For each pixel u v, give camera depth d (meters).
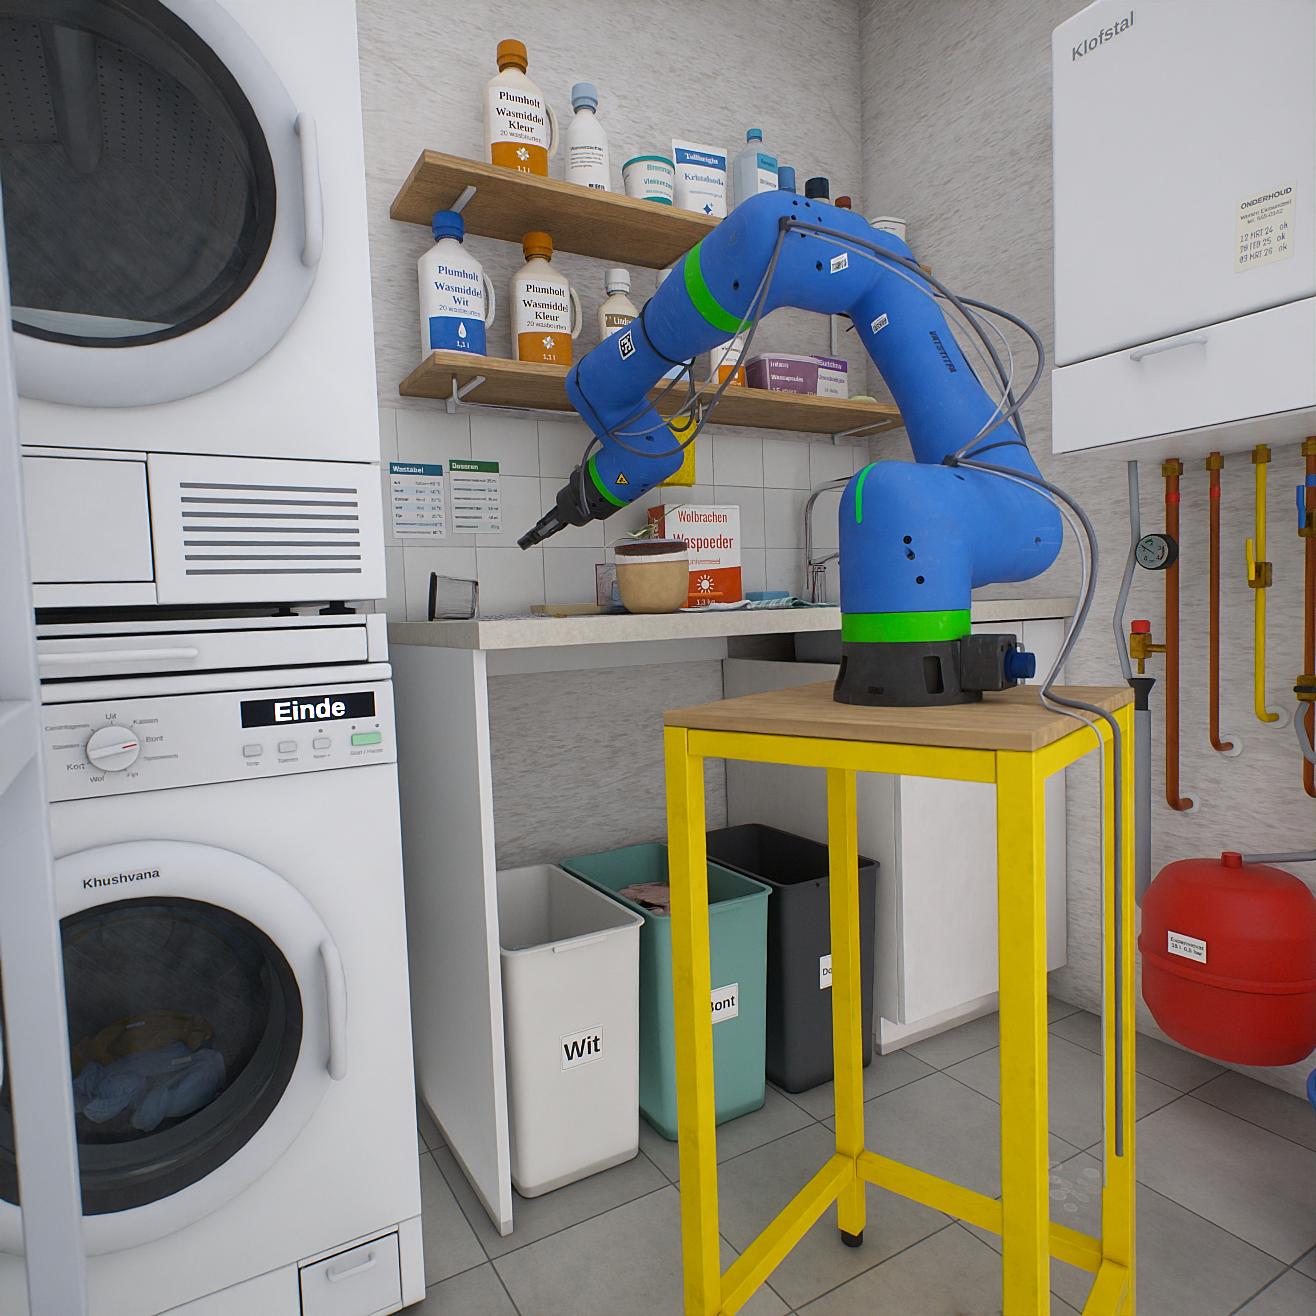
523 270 1.715
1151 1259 1.194
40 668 0.909
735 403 1.913
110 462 0.937
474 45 1.795
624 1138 1.437
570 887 1.670
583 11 1.913
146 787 0.961
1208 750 1.658
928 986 1.721
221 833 1.004
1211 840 1.663
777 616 1.460
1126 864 0.979
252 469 1.009
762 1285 1.173
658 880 1.899
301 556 1.038
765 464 2.195
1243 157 1.247
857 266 1.087
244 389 1.000
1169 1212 1.283
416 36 1.736
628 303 1.810
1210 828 1.664
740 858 2.017
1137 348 1.393
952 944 1.752
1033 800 0.694
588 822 1.987
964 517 0.896
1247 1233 1.236
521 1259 1.236
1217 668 1.575
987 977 1.809
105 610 1.205
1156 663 1.733
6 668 0.462
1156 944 1.488
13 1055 0.469
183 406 0.970
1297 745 1.529
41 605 0.913
